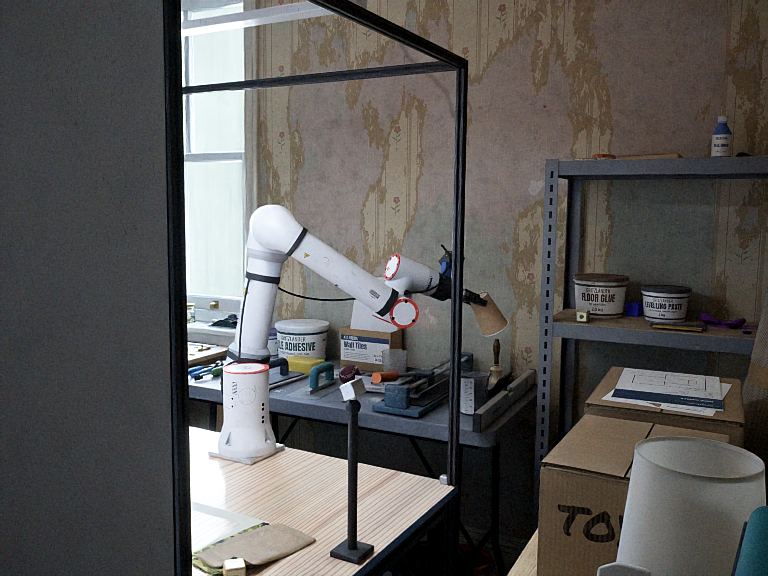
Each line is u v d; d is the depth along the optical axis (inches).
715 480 32.51
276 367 105.06
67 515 36.71
